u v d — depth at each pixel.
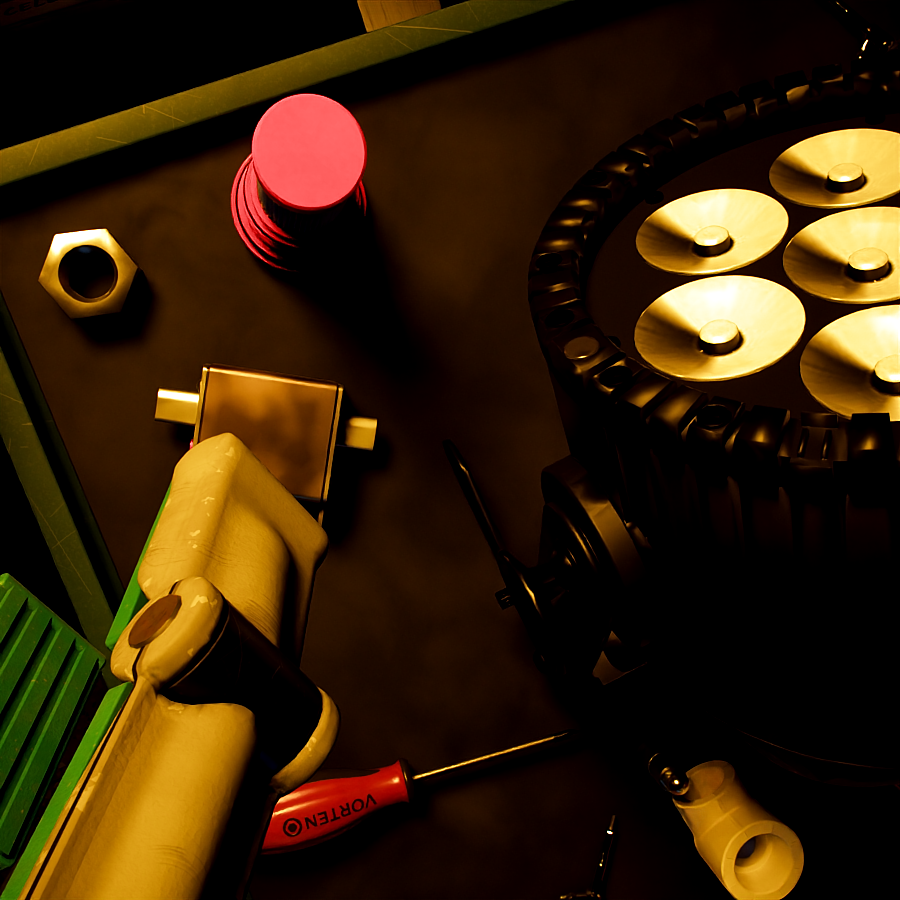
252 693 0.121
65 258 0.374
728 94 0.310
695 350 0.255
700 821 0.427
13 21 0.355
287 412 0.379
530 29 0.411
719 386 0.236
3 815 0.155
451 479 0.421
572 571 0.274
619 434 0.235
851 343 0.238
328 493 0.413
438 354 0.416
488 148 0.412
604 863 0.442
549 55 0.412
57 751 0.169
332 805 0.400
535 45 0.411
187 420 0.385
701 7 0.421
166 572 0.134
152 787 0.109
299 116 0.288
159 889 0.101
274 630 0.133
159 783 0.110
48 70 1.105
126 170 0.389
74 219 0.388
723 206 0.292
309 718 0.126
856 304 0.244
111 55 0.613
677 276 0.271
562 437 0.428
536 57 0.411
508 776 0.437
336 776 0.408
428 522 0.421
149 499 0.402
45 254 0.387
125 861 0.103
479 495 0.395
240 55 1.137
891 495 0.199
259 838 0.121
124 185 0.390
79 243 0.373
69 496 0.392
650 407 0.222
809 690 0.253
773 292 0.256
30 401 0.387
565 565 0.274
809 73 0.431
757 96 0.304
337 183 0.291
